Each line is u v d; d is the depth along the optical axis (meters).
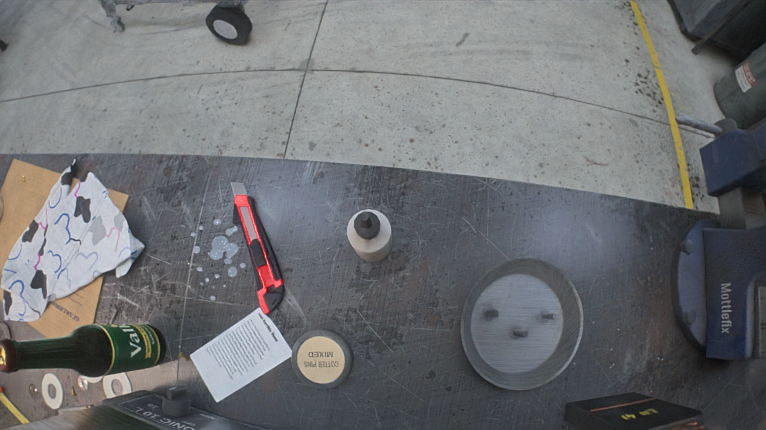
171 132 1.503
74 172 0.466
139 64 1.648
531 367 0.362
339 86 1.518
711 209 1.313
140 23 1.755
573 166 1.389
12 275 0.396
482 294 0.387
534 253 0.409
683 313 0.358
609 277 0.396
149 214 0.439
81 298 0.405
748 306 0.273
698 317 0.347
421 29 1.597
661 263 0.396
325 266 0.414
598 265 0.401
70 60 1.737
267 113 1.498
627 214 0.416
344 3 1.667
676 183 1.354
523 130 1.437
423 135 1.441
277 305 0.398
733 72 1.319
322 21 1.635
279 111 1.497
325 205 0.433
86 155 0.473
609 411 0.295
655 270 0.394
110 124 1.547
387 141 1.439
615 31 1.604
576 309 0.357
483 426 0.359
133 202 0.445
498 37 1.578
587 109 1.462
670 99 1.480
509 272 0.386
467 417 0.363
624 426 0.244
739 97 1.301
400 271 0.410
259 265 0.404
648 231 0.409
